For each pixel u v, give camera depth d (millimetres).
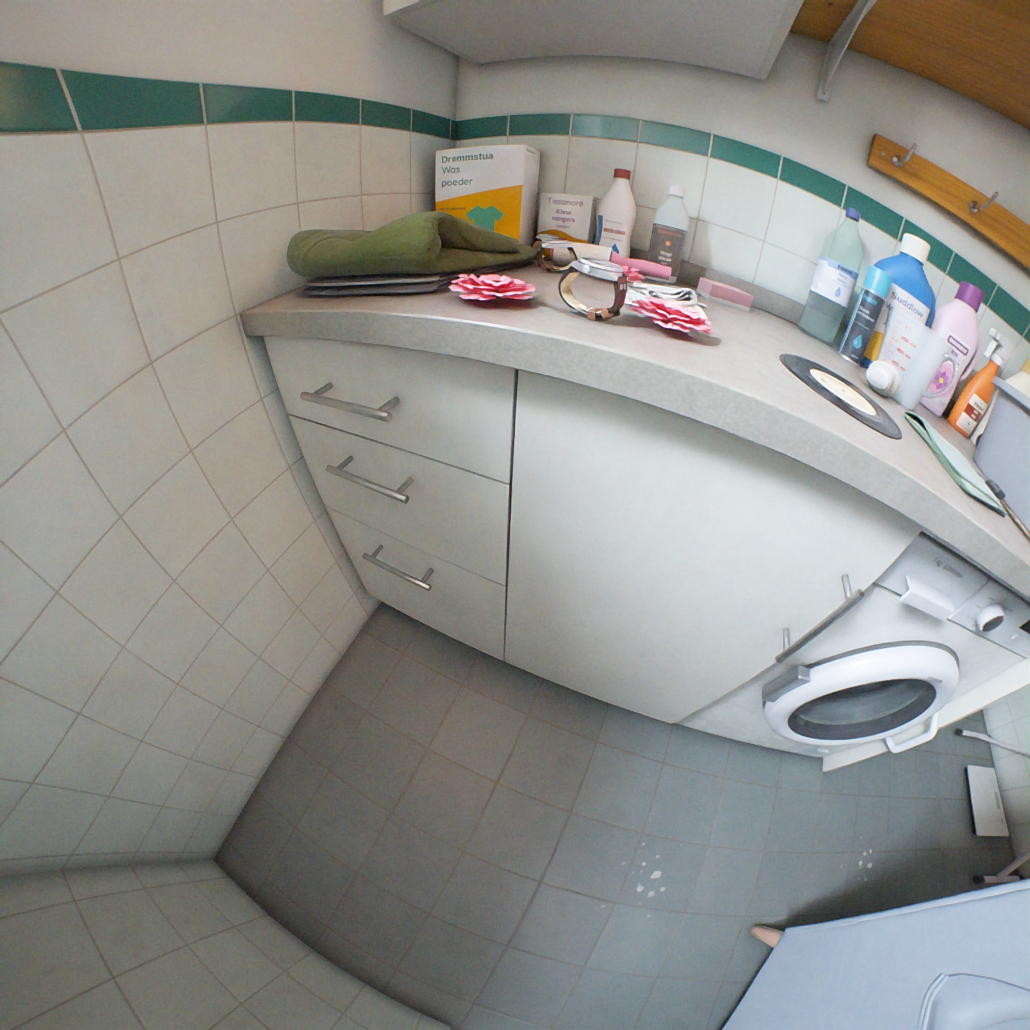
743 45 169
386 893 500
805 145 301
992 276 209
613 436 331
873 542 263
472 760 771
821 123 247
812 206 385
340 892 474
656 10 153
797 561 325
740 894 480
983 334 287
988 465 248
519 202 541
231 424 433
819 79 183
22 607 132
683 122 384
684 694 629
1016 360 250
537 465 394
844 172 295
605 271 256
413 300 328
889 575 296
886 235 326
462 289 300
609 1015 277
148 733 322
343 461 520
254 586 568
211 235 259
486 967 384
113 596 276
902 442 228
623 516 393
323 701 824
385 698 859
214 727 487
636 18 180
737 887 498
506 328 268
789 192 391
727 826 632
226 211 256
